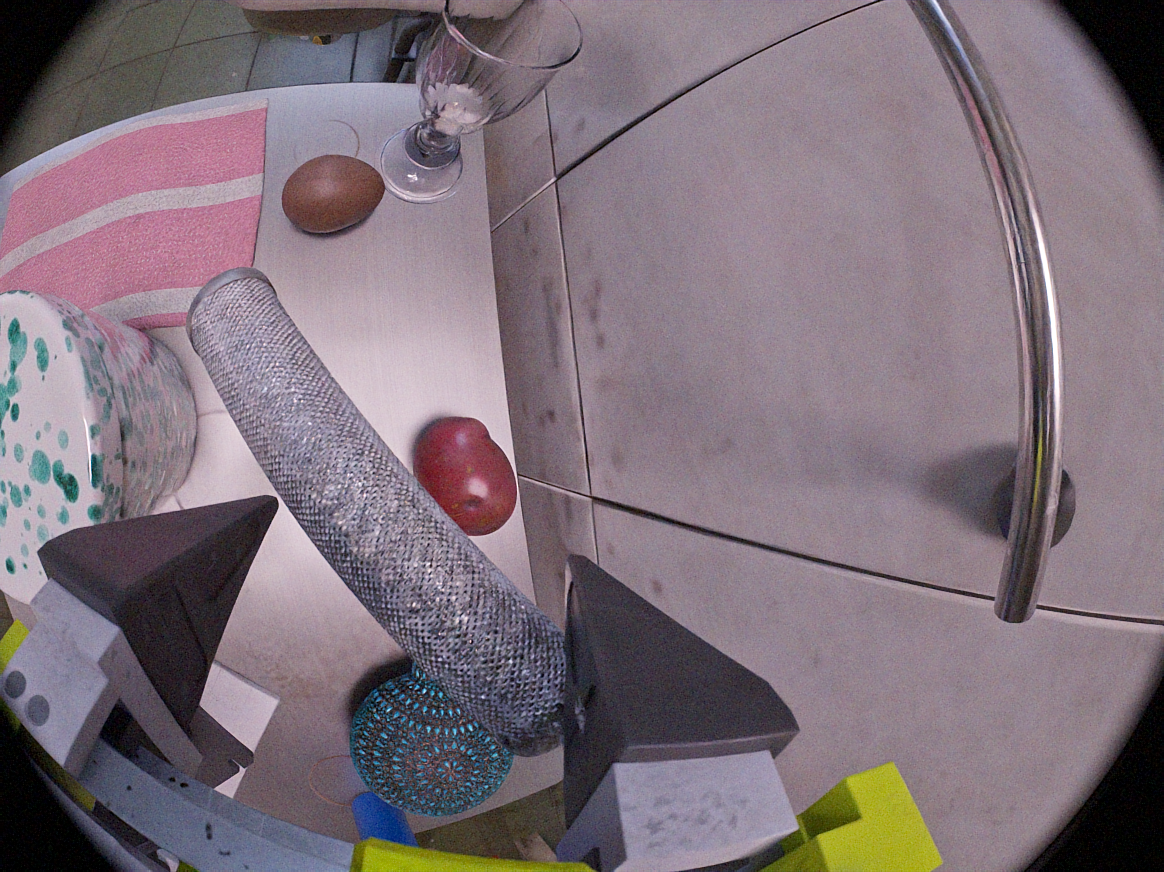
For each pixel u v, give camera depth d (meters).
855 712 0.172
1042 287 0.058
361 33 0.868
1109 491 0.072
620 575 0.342
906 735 0.144
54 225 0.153
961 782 0.109
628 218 0.272
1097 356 0.074
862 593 0.173
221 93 0.695
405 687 0.301
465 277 0.363
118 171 0.185
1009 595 0.070
